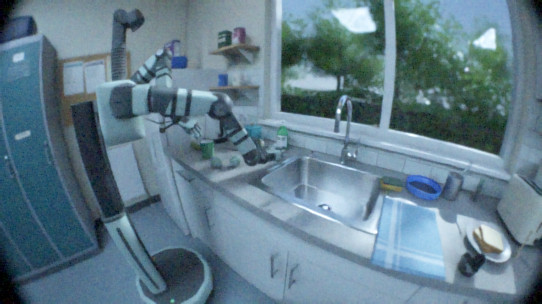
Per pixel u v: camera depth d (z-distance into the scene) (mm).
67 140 971
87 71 999
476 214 397
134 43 1302
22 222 374
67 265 677
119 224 523
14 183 354
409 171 758
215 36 1411
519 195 235
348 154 880
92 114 417
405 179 726
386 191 638
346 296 483
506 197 311
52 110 698
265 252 708
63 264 644
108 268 885
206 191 901
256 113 1323
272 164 908
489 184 464
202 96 491
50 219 609
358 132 965
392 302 367
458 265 246
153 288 655
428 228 406
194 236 1435
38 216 517
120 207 551
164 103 446
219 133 1210
